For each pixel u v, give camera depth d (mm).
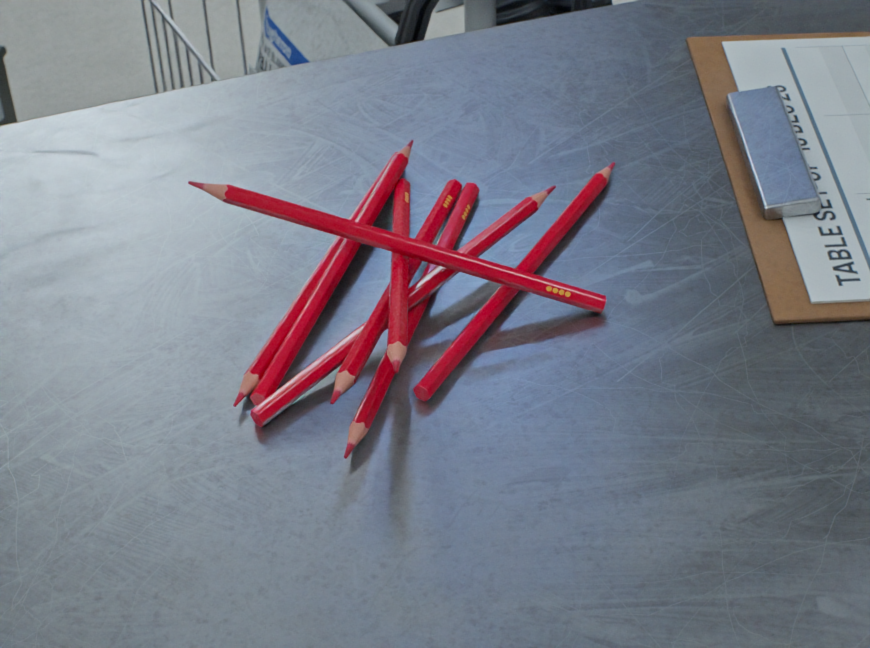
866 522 546
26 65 2534
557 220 677
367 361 623
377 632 519
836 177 699
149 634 521
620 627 516
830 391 599
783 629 512
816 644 506
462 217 684
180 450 588
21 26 2637
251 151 741
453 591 531
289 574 539
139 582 539
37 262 682
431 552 545
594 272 661
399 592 531
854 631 509
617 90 770
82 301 659
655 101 761
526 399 602
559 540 547
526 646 512
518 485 568
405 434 590
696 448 578
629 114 753
